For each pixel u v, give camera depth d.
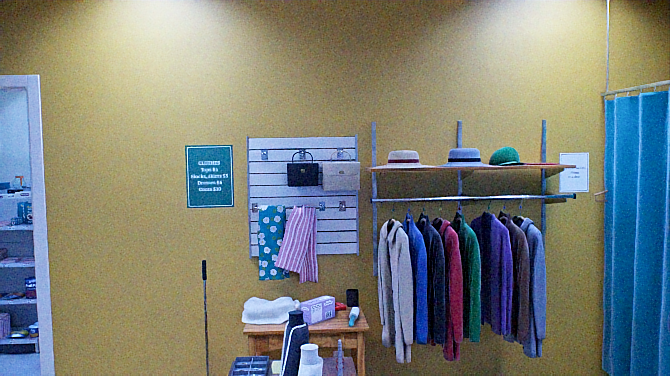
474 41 3.666
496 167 3.391
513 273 3.299
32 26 3.501
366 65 3.636
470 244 3.213
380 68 3.642
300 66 3.612
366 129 3.662
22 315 5.436
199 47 3.568
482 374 3.814
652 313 3.262
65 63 3.527
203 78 3.582
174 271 3.650
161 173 3.605
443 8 3.640
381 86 3.650
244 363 2.593
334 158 3.644
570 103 3.729
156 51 3.554
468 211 3.736
